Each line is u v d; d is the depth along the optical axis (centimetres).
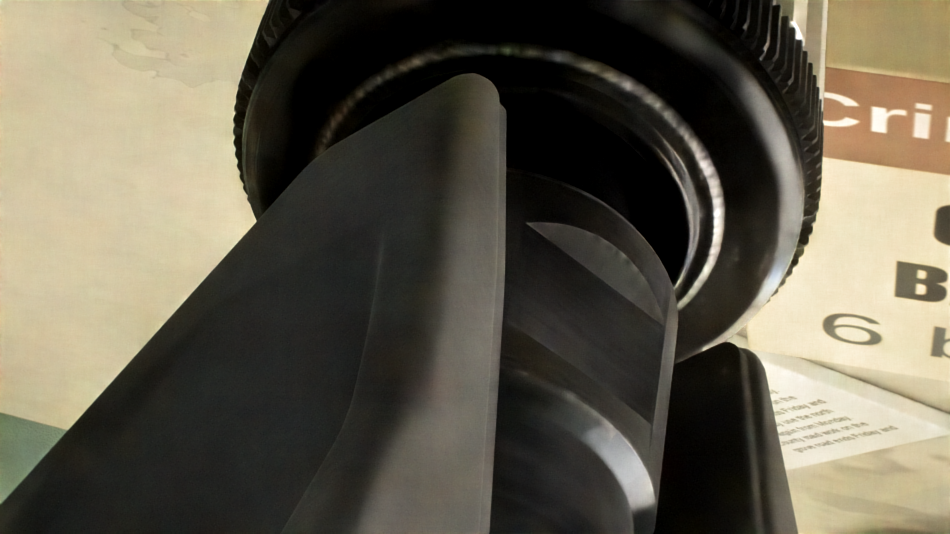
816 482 82.9
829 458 77.1
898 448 76.2
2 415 216.1
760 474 12.6
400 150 11.6
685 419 13.2
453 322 10.2
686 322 14.2
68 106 62.5
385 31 13.0
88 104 62.0
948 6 38.6
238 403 10.8
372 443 9.3
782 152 13.2
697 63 12.8
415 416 9.6
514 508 10.8
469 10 12.8
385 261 10.7
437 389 9.8
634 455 11.6
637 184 13.7
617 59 12.8
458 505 9.5
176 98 60.0
